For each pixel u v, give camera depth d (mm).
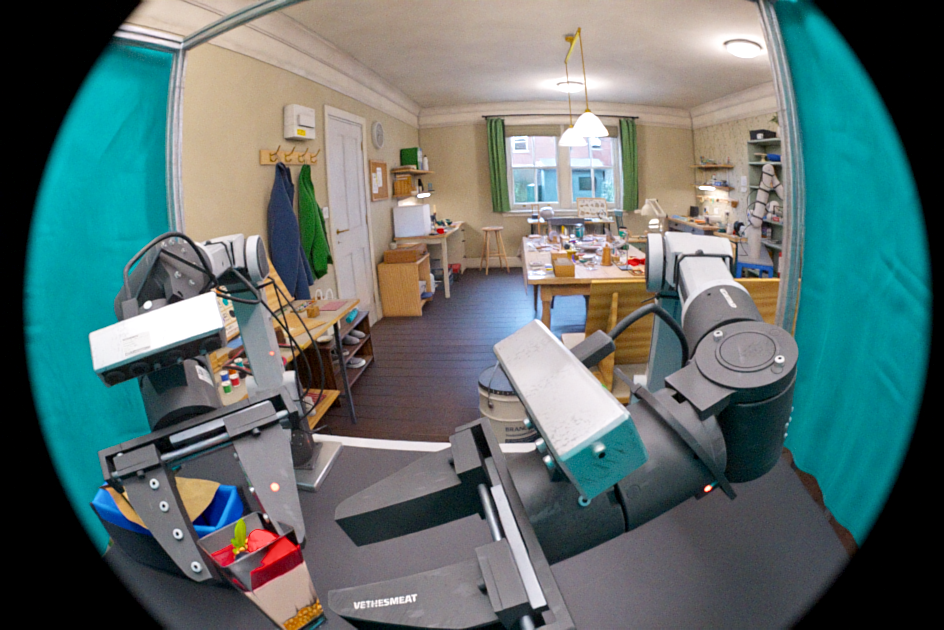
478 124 6026
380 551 505
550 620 377
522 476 163
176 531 147
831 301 491
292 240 2281
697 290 257
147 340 165
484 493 188
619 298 1051
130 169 525
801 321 572
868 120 316
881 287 354
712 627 302
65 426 357
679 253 340
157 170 612
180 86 580
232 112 1767
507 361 176
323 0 1818
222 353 1490
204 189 1639
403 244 4602
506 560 133
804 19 370
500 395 1913
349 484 655
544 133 5997
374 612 126
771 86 3096
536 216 6061
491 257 6603
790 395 153
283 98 2279
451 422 2393
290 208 2260
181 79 575
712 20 1987
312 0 1779
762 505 484
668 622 334
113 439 475
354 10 2072
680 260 328
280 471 204
